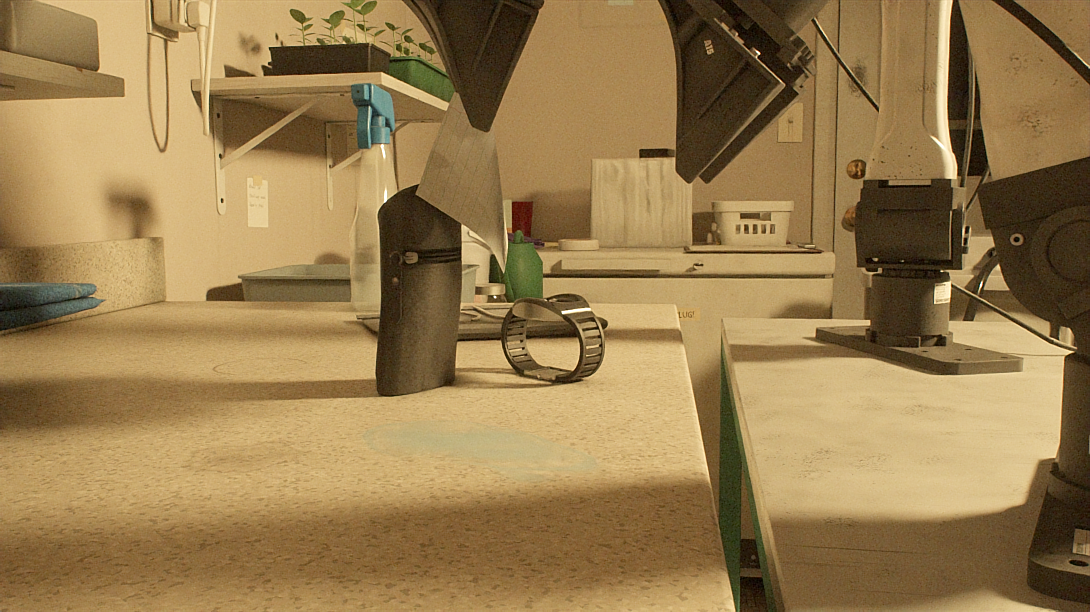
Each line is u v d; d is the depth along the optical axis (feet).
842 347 2.719
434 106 4.911
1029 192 1.198
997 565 1.111
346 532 1.105
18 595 0.938
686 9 1.747
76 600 0.924
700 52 1.749
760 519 1.374
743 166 9.056
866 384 2.183
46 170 3.129
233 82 4.061
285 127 5.149
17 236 2.989
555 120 9.287
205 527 1.127
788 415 1.881
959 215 2.412
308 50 4.263
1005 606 1.001
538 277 6.214
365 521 1.142
